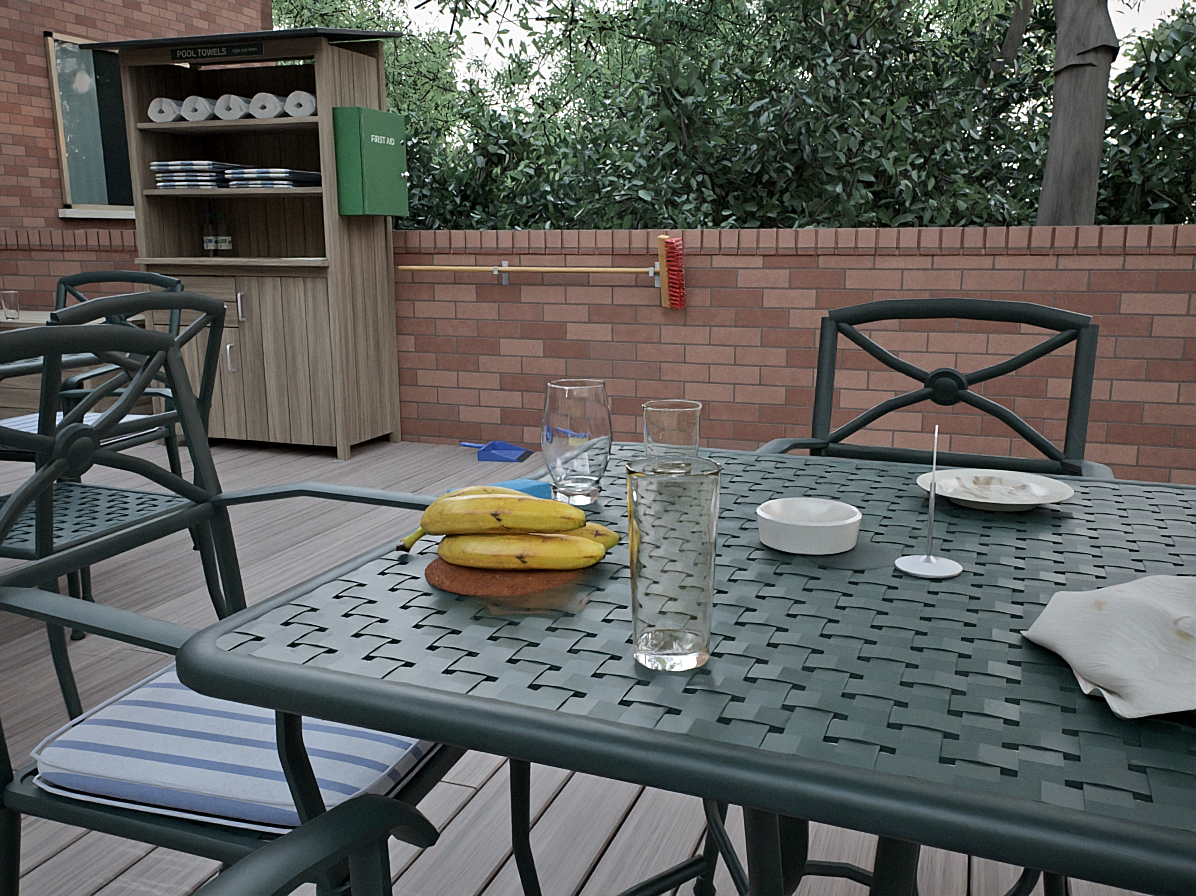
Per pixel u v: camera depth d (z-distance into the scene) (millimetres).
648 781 636
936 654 778
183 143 5240
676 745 638
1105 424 4176
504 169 12074
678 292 4604
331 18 16730
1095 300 4105
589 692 714
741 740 646
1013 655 778
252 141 5266
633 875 1719
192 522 1496
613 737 648
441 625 836
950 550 1035
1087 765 618
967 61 9552
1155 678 680
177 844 1089
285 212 5278
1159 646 696
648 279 4717
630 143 10266
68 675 2096
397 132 4846
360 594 909
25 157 9110
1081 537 1078
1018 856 558
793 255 4473
